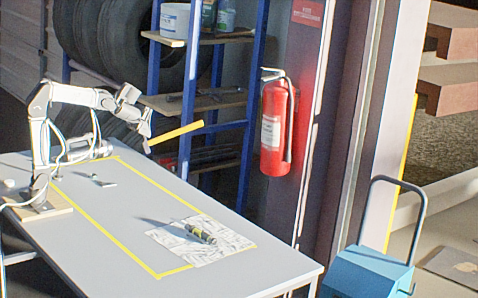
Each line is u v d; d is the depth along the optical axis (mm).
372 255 2590
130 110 2337
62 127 3719
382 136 2837
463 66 7811
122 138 3411
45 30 5248
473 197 4772
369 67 2722
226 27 3113
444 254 3825
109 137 3097
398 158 2988
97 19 3270
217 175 3664
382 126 2812
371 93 2812
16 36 5741
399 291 2457
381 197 2997
